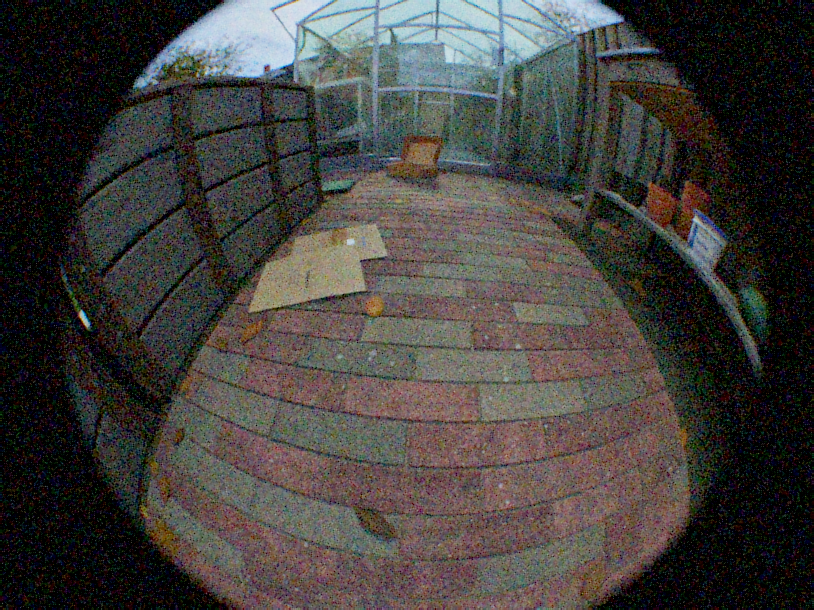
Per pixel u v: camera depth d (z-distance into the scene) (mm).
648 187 433
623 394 295
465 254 630
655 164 615
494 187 1286
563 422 279
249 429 260
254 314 441
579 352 379
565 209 1120
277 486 207
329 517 187
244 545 118
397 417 301
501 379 347
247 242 535
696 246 266
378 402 317
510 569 124
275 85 416
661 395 269
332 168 1683
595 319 447
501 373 356
